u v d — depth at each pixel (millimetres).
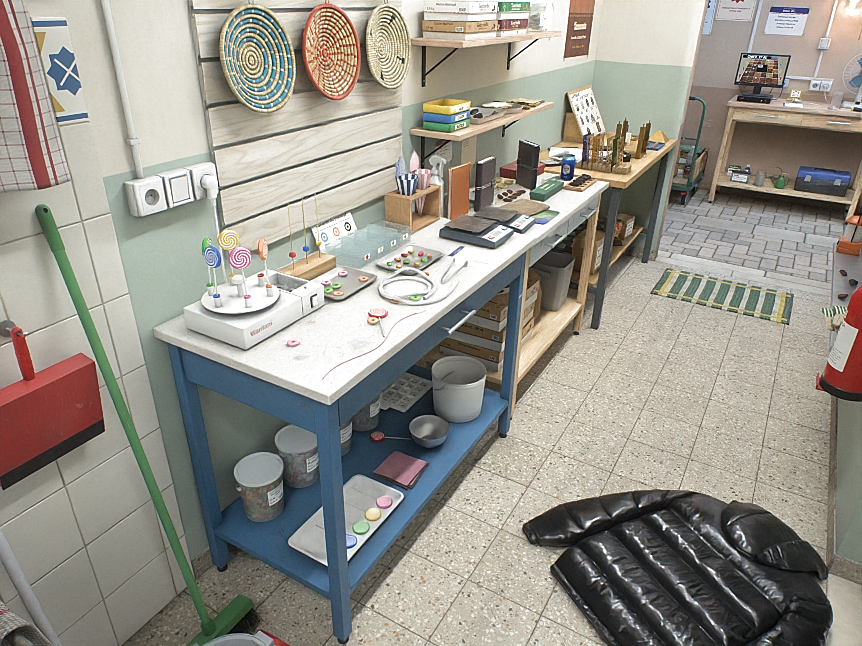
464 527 2219
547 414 2827
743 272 4343
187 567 1633
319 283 1867
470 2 2162
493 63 2899
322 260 1918
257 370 1451
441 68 2516
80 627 1652
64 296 1383
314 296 1684
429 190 2298
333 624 1783
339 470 1525
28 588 1293
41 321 1353
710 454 2599
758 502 2355
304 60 1750
